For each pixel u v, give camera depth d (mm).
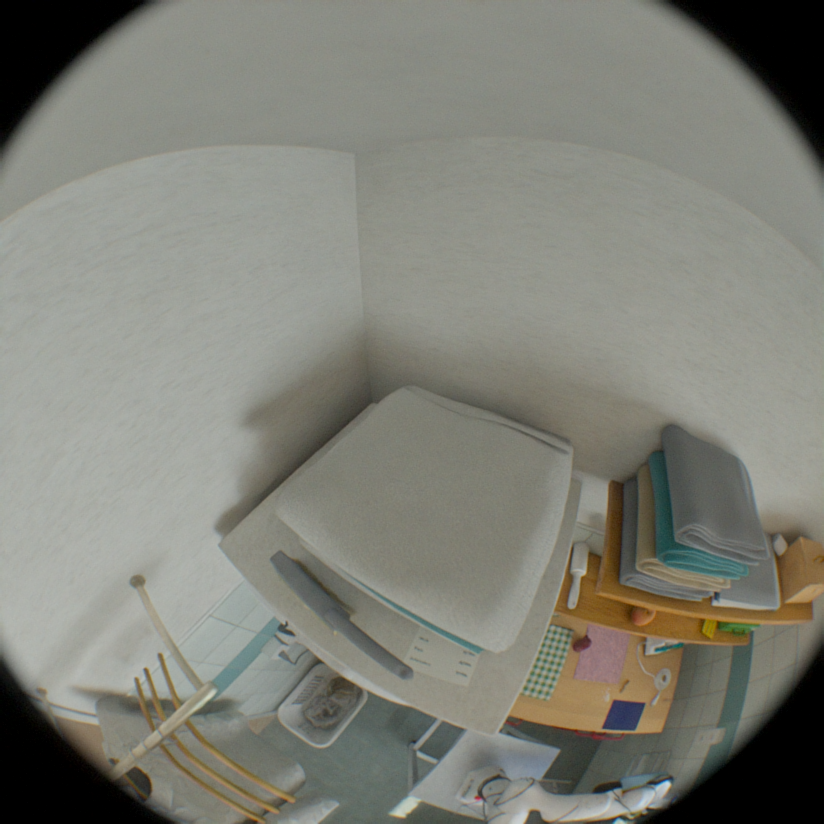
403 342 677
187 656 365
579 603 566
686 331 305
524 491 351
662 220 241
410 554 282
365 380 804
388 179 449
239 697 556
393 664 237
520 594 240
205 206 263
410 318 626
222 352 394
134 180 148
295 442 625
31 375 107
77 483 188
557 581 369
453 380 659
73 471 182
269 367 496
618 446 496
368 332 720
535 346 502
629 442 475
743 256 162
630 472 504
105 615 190
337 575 400
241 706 567
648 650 562
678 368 343
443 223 458
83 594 158
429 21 54
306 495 340
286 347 517
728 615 171
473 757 404
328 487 359
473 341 573
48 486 137
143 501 304
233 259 348
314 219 448
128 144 90
